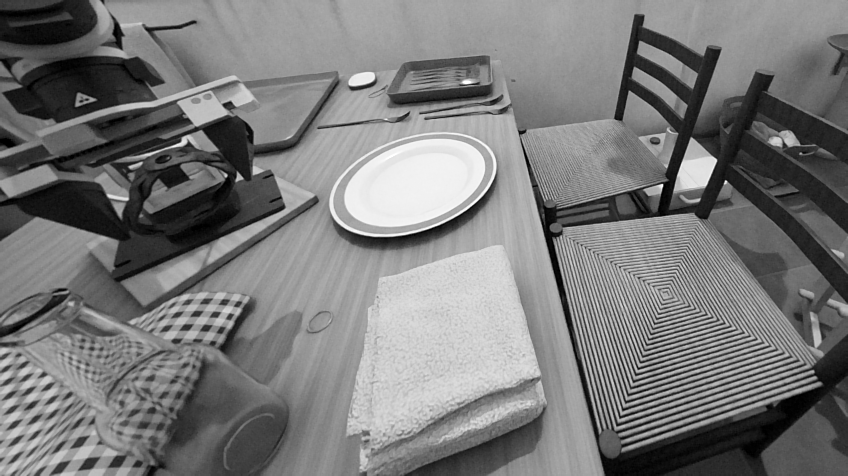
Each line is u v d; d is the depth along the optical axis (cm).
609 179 98.0
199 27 110.9
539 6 130.6
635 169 101.7
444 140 66.9
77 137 23.8
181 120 28.4
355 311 38.8
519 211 51.8
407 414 24.8
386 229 47.0
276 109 84.0
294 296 40.6
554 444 28.3
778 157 62.6
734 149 72.3
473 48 134.0
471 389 25.9
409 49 129.0
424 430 24.9
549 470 27.0
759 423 61.4
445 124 75.7
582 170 102.3
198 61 116.1
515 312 31.1
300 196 54.0
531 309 38.4
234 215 49.5
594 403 52.4
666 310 64.7
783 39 164.0
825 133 54.2
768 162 64.9
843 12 162.9
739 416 81.9
